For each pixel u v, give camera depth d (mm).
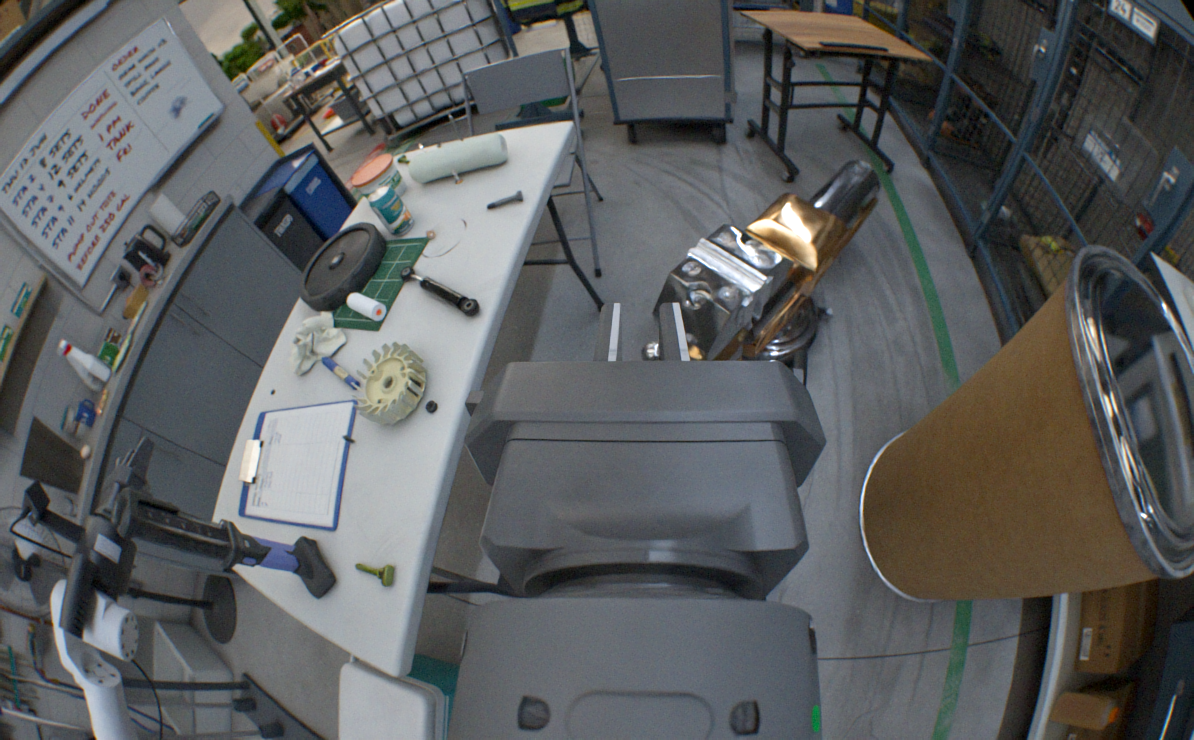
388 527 519
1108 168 389
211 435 1206
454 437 571
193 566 1040
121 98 614
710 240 873
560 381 125
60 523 149
